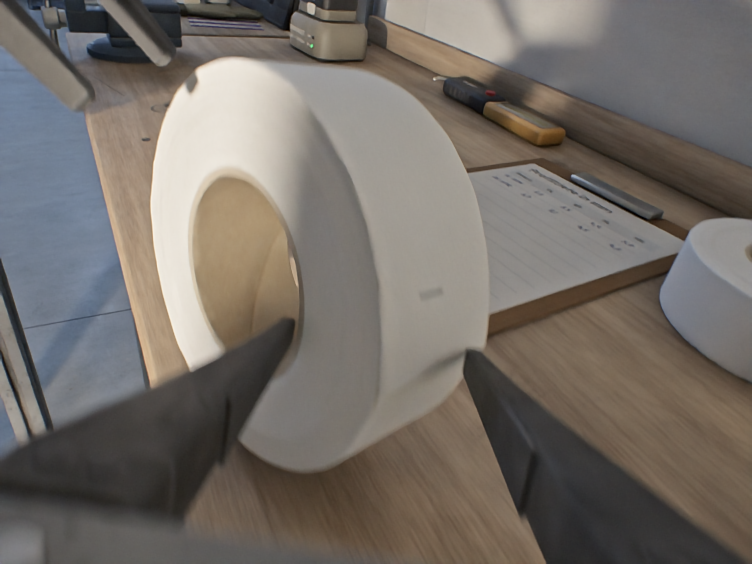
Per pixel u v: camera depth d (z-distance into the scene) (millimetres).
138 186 469
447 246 168
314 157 158
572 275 418
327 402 178
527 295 387
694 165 589
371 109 170
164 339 312
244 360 127
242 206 237
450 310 170
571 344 351
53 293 1706
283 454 207
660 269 444
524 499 105
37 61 153
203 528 221
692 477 271
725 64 567
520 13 804
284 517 229
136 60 798
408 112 181
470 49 915
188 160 217
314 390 182
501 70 823
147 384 1319
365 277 153
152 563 51
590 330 367
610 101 695
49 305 1656
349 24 938
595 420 297
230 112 187
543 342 350
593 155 683
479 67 865
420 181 166
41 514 56
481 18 879
